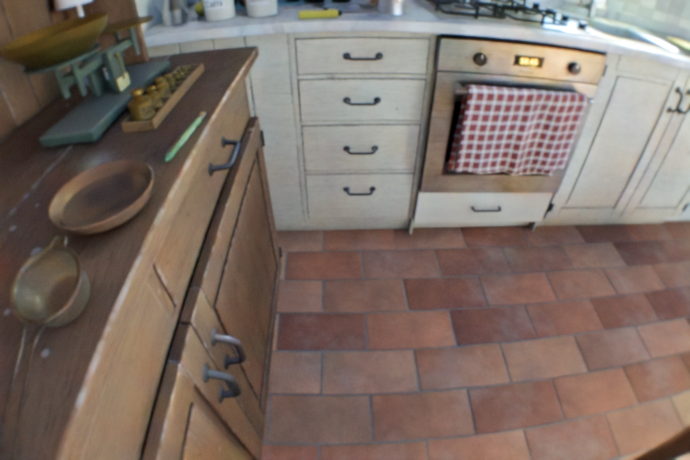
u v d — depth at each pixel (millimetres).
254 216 933
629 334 1144
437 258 1487
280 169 1341
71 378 229
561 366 1087
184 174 432
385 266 1464
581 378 1044
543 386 1041
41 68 424
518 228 1605
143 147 481
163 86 577
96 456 267
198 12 1127
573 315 1234
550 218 1491
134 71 691
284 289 1390
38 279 275
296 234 1615
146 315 396
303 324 1272
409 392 1072
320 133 1256
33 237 346
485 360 1133
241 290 784
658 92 1061
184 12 1067
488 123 1097
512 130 1116
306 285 1402
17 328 258
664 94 1063
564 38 952
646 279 1330
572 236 1553
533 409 988
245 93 891
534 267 1425
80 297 286
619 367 1055
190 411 471
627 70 1019
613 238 1530
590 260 1435
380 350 1189
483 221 1509
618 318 1203
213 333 569
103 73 598
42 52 387
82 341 253
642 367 1037
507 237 1563
